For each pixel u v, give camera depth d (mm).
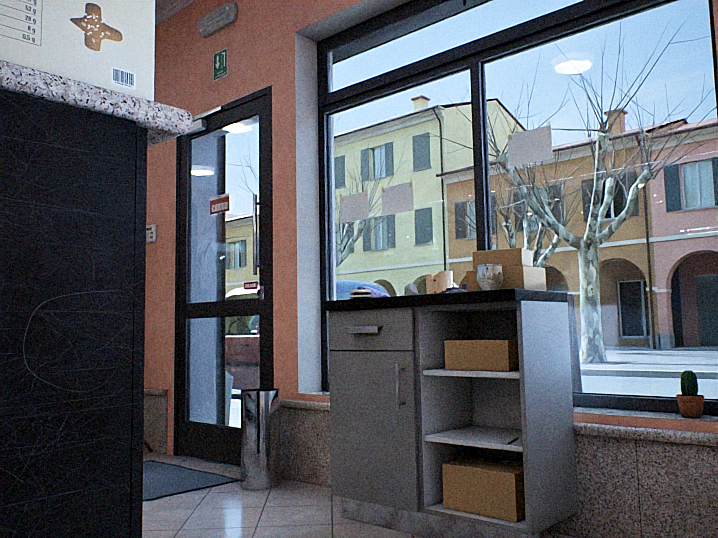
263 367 3689
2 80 777
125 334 864
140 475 865
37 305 784
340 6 3446
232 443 3836
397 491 2468
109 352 846
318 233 3688
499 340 2303
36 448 770
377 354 2576
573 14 2722
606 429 2337
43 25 851
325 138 3721
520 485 2237
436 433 2488
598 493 2361
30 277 781
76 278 822
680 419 2212
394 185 3376
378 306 2555
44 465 775
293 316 3542
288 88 3688
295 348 3515
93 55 897
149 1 965
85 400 818
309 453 3366
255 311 3769
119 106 885
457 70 3153
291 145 3640
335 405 2712
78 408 810
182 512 2855
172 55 4542
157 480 3477
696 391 2250
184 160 4365
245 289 3869
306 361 3540
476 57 3057
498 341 2305
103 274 849
